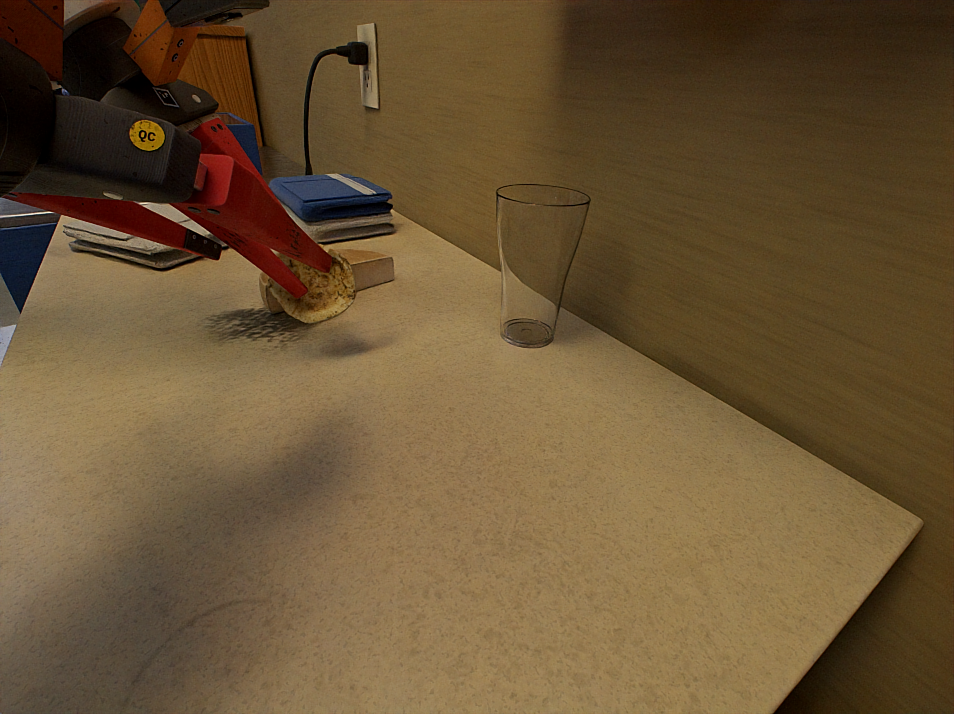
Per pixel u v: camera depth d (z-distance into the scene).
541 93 0.434
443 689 0.172
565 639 0.190
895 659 0.295
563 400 0.333
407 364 0.363
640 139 0.359
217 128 0.317
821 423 0.300
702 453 0.292
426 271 0.531
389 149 0.739
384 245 0.601
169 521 0.228
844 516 0.253
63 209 0.208
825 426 0.298
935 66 0.213
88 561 0.207
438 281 0.508
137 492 0.242
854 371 0.276
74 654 0.174
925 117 0.221
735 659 0.186
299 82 1.046
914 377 0.252
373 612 0.196
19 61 0.133
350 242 0.605
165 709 0.161
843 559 0.229
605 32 0.360
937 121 0.218
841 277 0.270
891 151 0.236
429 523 0.237
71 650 0.175
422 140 0.644
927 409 0.250
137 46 0.251
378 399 0.323
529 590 0.208
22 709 0.157
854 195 0.254
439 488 0.257
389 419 0.305
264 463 0.265
